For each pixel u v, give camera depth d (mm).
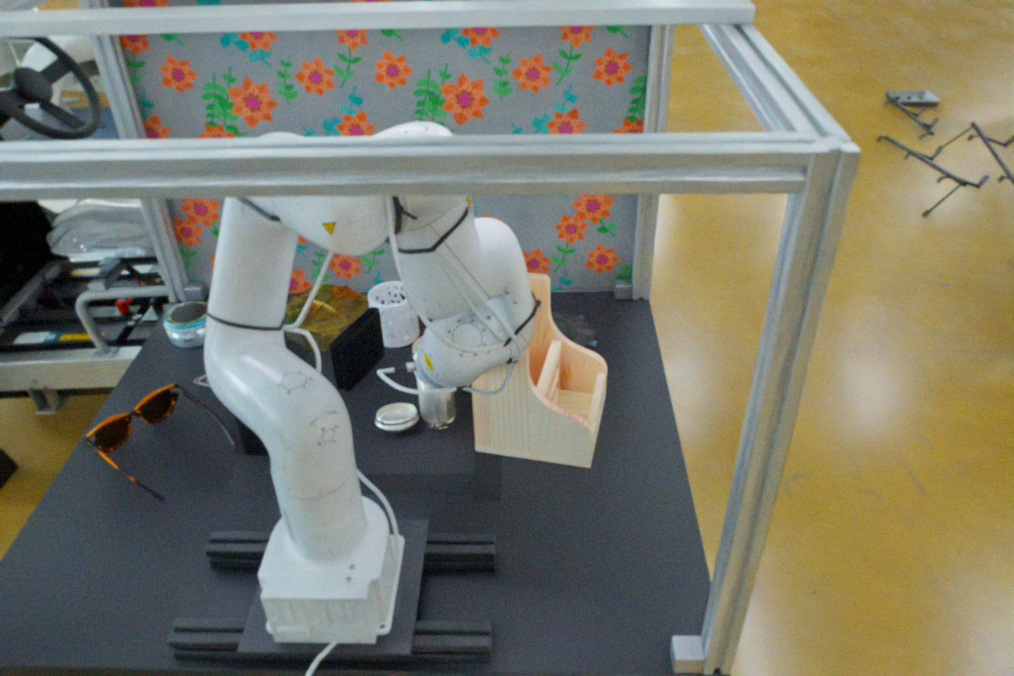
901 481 2120
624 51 1185
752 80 629
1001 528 1982
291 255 783
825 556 1926
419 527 945
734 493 695
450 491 1040
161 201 1332
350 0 1152
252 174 518
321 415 709
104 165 510
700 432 2293
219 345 762
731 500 702
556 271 1407
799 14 6071
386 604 828
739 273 3000
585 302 1399
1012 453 2195
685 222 3341
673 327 2722
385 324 1276
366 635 811
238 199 713
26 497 2134
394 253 668
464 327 833
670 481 1047
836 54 5223
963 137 4041
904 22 5847
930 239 3185
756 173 510
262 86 1227
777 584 1863
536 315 1120
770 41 5489
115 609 901
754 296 2869
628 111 1238
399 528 944
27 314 2213
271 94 1234
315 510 761
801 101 569
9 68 4826
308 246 1388
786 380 606
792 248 535
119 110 1226
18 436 2334
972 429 2278
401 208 669
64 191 521
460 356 827
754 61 641
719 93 4637
